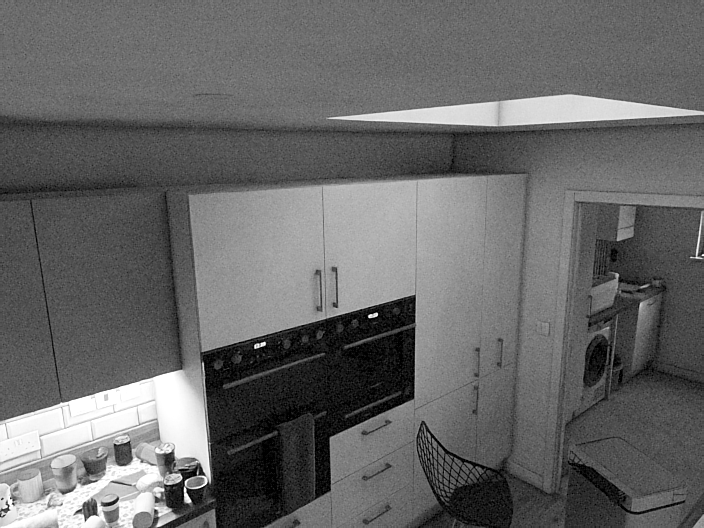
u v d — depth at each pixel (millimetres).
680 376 5263
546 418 3438
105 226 1868
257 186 2231
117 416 2388
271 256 2105
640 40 611
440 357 2966
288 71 806
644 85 1037
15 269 1706
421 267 2730
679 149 2610
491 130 3101
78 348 1873
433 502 3152
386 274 2564
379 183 2435
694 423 4376
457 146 3640
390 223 2526
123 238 1915
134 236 1940
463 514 2691
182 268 1981
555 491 3514
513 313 3416
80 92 1035
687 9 479
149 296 2014
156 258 2008
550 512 3320
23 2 431
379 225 2479
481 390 3308
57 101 1195
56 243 1773
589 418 4479
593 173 2954
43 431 2191
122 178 2245
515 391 3592
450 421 3134
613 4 459
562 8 470
